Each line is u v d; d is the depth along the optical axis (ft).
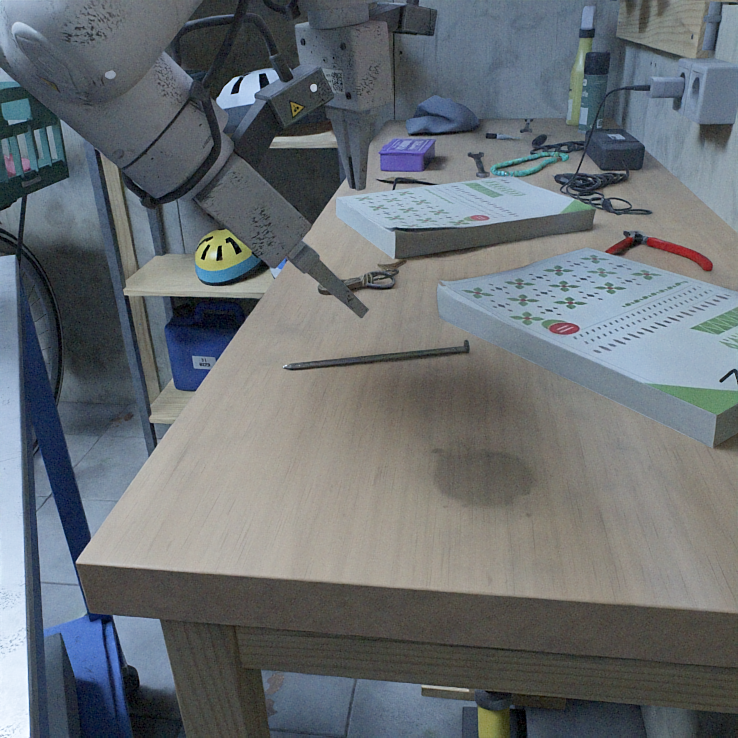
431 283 2.519
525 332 1.925
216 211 1.509
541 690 1.429
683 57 3.792
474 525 1.364
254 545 1.333
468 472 1.516
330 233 3.095
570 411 1.723
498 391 1.820
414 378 1.896
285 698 4.361
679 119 3.826
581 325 1.946
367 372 1.935
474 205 3.084
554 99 5.677
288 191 6.311
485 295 2.131
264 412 1.764
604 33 5.418
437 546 1.315
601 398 1.773
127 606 1.343
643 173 3.915
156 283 6.014
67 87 1.203
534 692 1.435
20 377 2.120
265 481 1.510
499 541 1.322
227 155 1.543
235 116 5.278
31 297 7.165
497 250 2.820
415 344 2.081
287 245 1.596
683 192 3.526
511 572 1.250
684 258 2.669
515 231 2.899
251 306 6.882
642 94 4.675
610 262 2.378
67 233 6.786
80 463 6.680
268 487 1.491
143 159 1.454
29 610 1.301
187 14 1.258
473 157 4.405
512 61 5.591
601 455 1.556
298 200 6.336
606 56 4.813
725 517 1.362
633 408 1.714
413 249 2.761
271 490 1.481
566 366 1.848
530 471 1.512
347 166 2.304
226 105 5.298
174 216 6.563
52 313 6.982
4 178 5.213
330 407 1.775
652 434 1.623
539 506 1.408
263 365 1.992
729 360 1.737
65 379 7.574
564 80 5.604
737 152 2.981
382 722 4.196
